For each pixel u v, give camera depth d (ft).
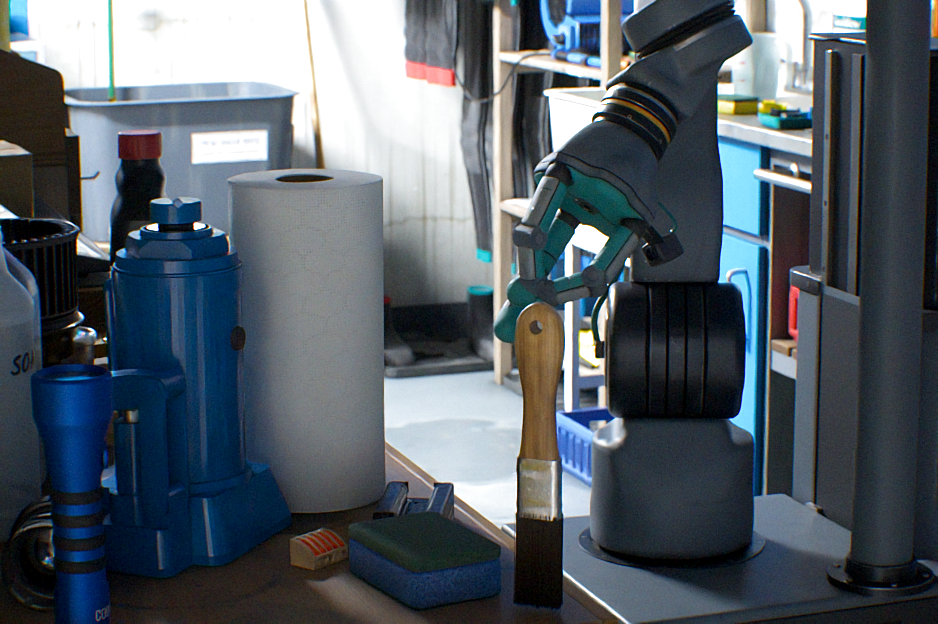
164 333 4.643
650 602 5.709
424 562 4.347
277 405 5.003
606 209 5.095
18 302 4.755
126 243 4.749
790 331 13.263
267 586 4.518
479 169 20.534
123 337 4.700
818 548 6.159
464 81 20.662
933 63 5.868
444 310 21.569
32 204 8.383
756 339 13.362
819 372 6.490
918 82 5.544
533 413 4.282
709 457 6.018
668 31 5.199
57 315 5.942
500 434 17.726
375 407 5.097
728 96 13.825
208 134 18.529
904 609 5.796
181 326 4.641
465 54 20.617
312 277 4.937
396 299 21.380
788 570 5.963
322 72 20.713
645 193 5.068
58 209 9.740
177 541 4.601
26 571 4.427
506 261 19.302
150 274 4.623
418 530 4.550
